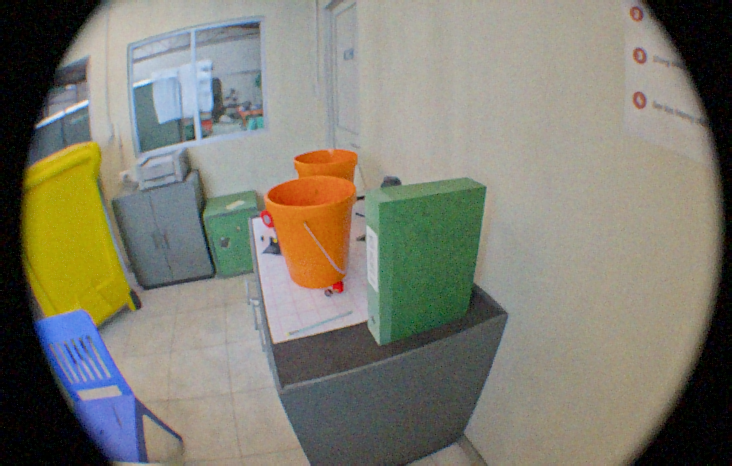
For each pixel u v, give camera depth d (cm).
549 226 63.9
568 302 60.4
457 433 107.3
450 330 77.4
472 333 76.0
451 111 90.1
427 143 106.7
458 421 100.7
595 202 50.8
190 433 110.7
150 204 188.7
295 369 66.3
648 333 39.3
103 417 68.2
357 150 193.1
